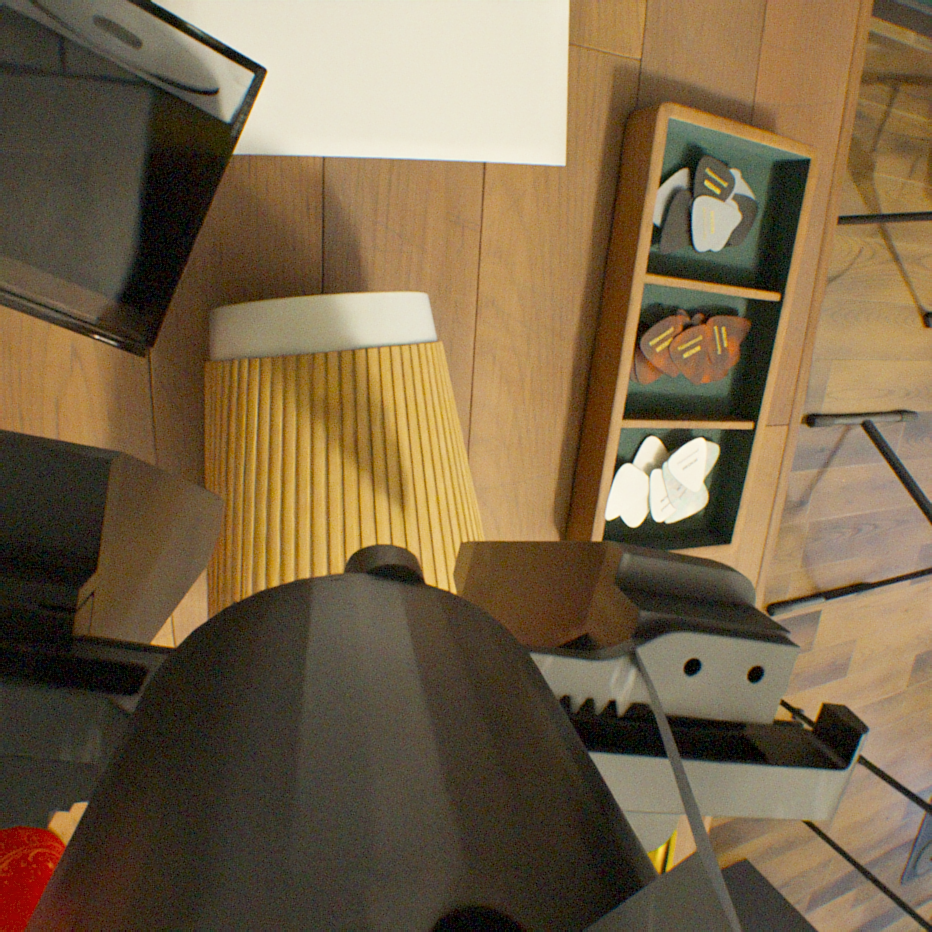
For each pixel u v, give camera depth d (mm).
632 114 280
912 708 2547
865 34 324
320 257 252
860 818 2653
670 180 293
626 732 107
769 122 316
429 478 203
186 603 270
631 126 280
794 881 2582
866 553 2088
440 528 206
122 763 57
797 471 1830
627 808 100
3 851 250
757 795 104
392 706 53
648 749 109
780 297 323
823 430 1826
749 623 109
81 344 228
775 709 109
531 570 143
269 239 243
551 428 316
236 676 60
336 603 72
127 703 81
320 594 75
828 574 2034
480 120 260
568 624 126
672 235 299
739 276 329
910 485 1726
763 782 103
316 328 187
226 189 232
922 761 2737
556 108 271
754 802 104
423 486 203
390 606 73
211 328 204
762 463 383
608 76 276
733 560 397
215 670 63
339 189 247
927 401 1992
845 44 321
